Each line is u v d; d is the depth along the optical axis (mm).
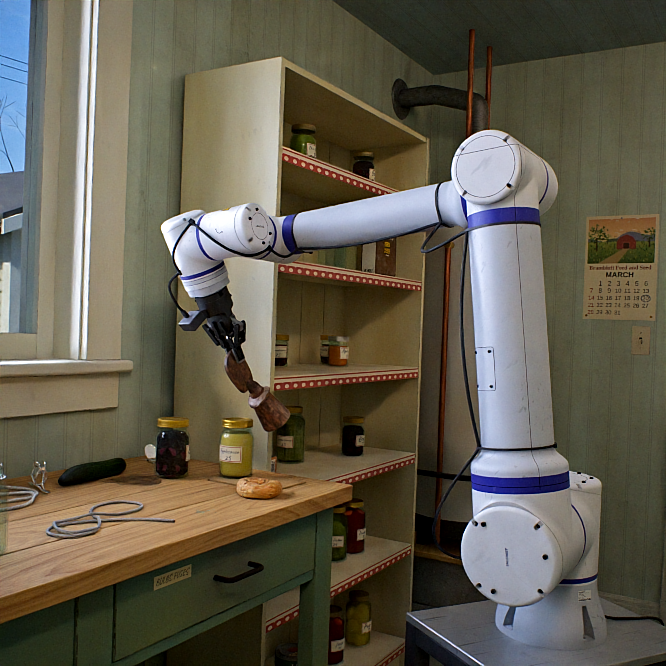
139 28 1933
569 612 1322
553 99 3193
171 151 2050
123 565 1119
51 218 1838
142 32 1942
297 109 2284
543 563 1141
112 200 1852
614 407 3060
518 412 1193
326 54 2694
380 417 2726
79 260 1809
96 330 1826
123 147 1875
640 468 3006
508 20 2828
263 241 1539
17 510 1367
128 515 1363
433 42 3077
